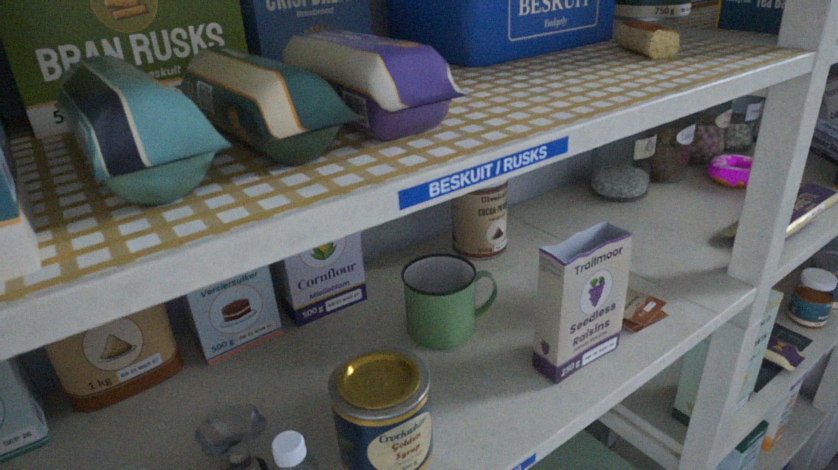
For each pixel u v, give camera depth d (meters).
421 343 0.647
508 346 0.642
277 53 0.544
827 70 0.602
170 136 0.272
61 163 0.371
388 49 0.346
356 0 0.573
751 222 0.695
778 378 1.058
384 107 0.335
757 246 0.698
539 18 0.582
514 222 0.916
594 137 0.396
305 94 0.313
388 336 0.670
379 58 0.339
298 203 0.288
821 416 1.414
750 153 1.136
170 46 0.464
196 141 0.278
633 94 0.444
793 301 1.196
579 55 0.594
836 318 1.207
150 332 0.583
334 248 0.684
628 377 0.585
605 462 1.009
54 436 0.549
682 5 0.800
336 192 0.298
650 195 0.980
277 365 0.633
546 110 0.414
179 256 0.249
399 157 0.341
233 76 0.340
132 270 0.239
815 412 1.428
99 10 0.424
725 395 0.806
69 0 0.410
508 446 0.515
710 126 1.043
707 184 1.009
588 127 0.388
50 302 0.223
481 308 0.672
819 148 1.105
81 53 0.428
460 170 0.331
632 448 1.373
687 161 1.095
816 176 1.017
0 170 0.220
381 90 0.339
